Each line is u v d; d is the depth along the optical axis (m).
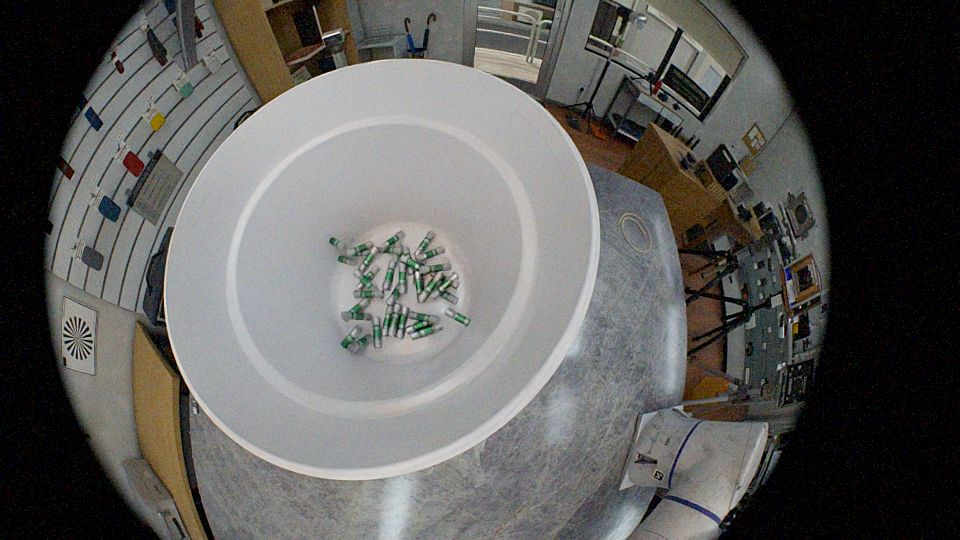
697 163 0.514
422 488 0.261
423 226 0.423
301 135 0.208
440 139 0.231
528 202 0.180
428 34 1.354
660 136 0.593
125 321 0.254
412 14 1.219
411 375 0.215
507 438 0.294
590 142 1.659
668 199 0.666
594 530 0.166
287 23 0.633
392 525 0.222
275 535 0.157
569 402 0.309
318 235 0.321
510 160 0.188
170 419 0.219
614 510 0.182
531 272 0.159
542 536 0.189
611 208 0.453
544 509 0.223
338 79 0.170
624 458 0.242
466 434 0.061
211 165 0.128
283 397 0.121
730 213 0.492
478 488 0.258
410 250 0.416
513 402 0.064
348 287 0.392
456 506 0.243
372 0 1.048
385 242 0.389
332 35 0.262
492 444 0.292
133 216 0.286
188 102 0.377
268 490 0.224
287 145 0.203
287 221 0.251
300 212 0.268
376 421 0.116
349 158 0.264
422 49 1.495
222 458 0.233
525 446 0.286
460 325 0.362
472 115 0.190
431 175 0.294
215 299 0.135
